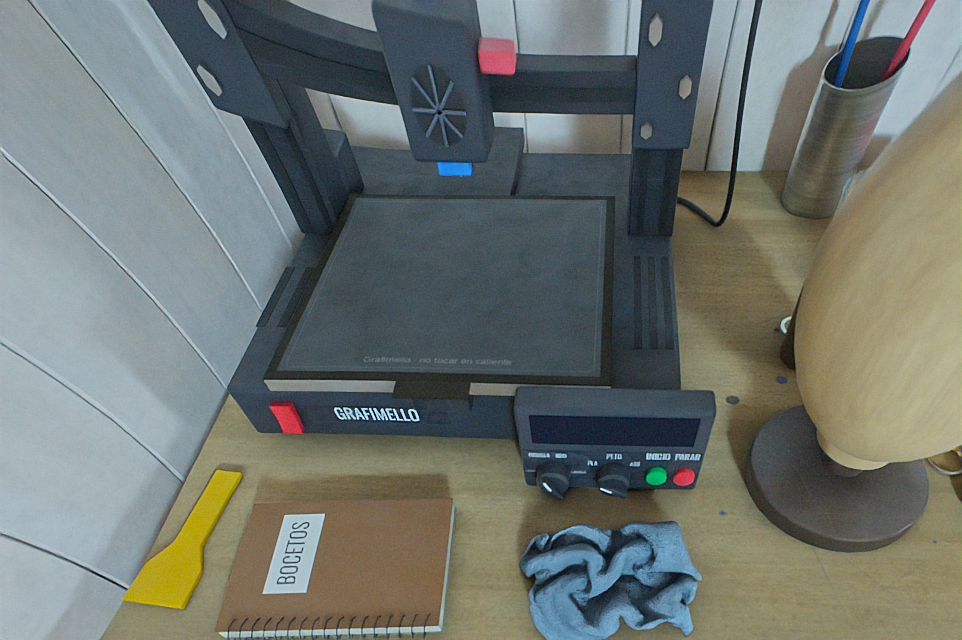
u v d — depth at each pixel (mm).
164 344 451
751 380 482
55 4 444
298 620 360
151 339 440
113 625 372
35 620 369
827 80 565
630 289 447
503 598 379
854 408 296
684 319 523
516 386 359
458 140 365
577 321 385
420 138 365
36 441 369
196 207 495
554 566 375
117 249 426
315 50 381
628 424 349
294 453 446
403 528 394
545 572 376
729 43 584
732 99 610
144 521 433
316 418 420
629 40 578
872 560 391
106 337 409
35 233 388
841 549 392
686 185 646
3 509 355
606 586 363
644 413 342
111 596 409
